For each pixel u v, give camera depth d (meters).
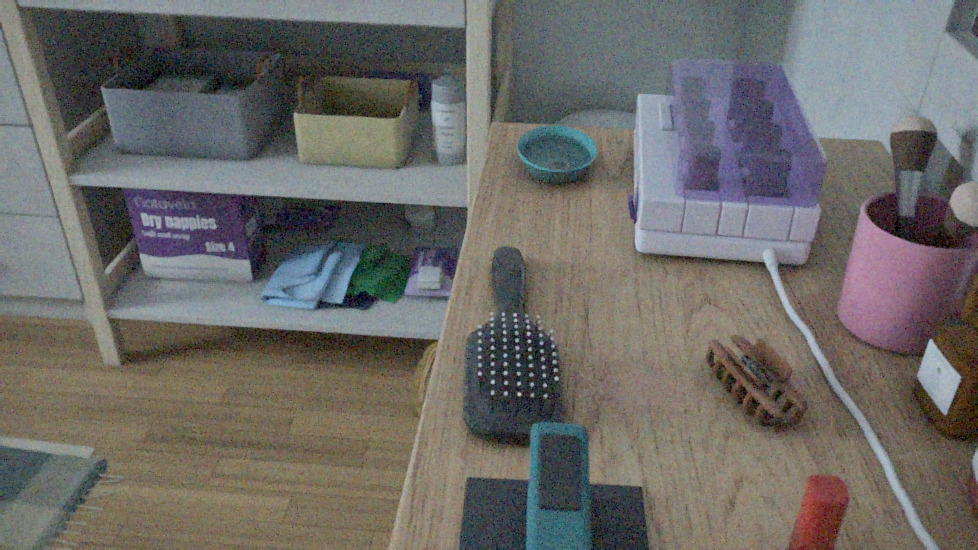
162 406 1.705
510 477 0.548
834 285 0.738
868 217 0.643
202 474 1.555
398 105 1.752
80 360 1.822
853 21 1.185
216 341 1.882
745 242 0.747
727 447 0.573
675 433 0.584
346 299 1.748
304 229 2.015
